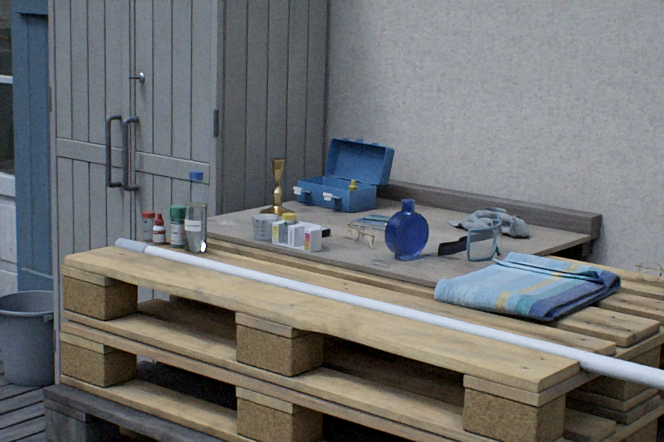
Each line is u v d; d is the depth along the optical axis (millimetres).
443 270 2633
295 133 3455
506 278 2518
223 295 2449
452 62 3270
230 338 2675
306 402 2313
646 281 2655
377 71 3429
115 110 3449
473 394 2081
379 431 2563
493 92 3204
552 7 3063
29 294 4159
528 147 3163
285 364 2345
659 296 2555
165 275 2582
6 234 4898
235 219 3080
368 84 3455
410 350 2164
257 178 3360
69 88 3560
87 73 3503
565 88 3072
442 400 2348
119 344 2619
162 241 2845
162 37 3290
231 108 3238
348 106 3510
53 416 2727
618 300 2496
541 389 2013
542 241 2938
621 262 3045
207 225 3002
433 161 3354
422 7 3305
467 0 3214
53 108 3612
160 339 2559
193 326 2741
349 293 2487
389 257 2734
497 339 2215
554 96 3095
